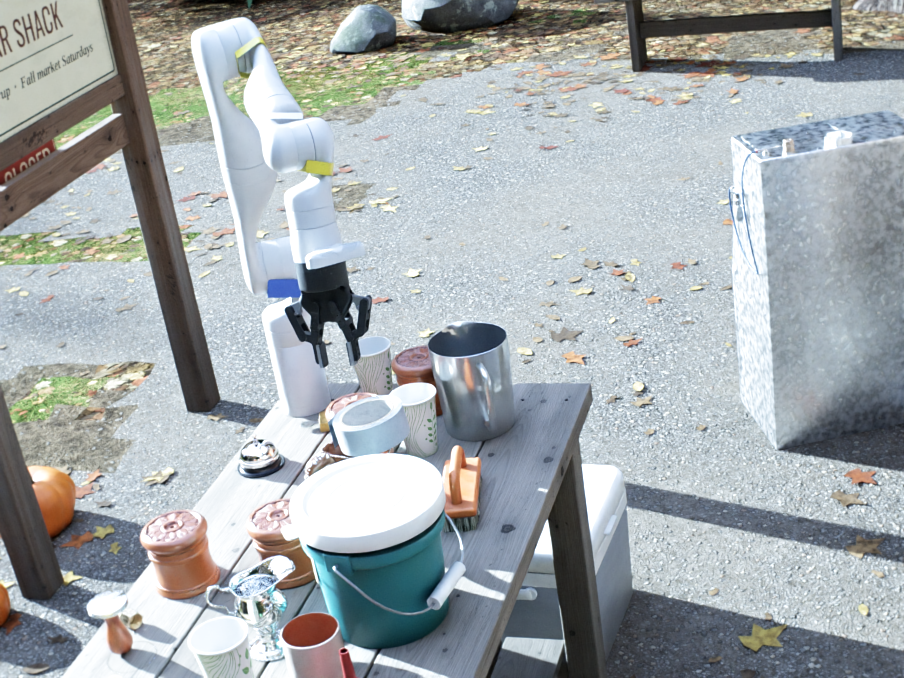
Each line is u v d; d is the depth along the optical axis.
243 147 2.233
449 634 1.847
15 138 3.451
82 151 3.796
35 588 3.520
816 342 3.570
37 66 3.554
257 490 2.282
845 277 3.504
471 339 2.383
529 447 2.281
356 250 1.964
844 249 3.471
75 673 1.879
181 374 4.381
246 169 2.256
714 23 7.429
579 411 2.371
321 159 1.960
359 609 1.810
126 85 3.960
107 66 3.890
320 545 1.761
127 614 1.952
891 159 3.387
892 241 3.481
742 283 3.719
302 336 2.051
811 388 3.625
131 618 1.970
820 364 3.599
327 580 1.817
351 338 2.032
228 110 2.196
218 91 2.166
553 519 2.499
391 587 1.791
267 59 2.095
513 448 2.286
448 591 1.830
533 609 2.885
